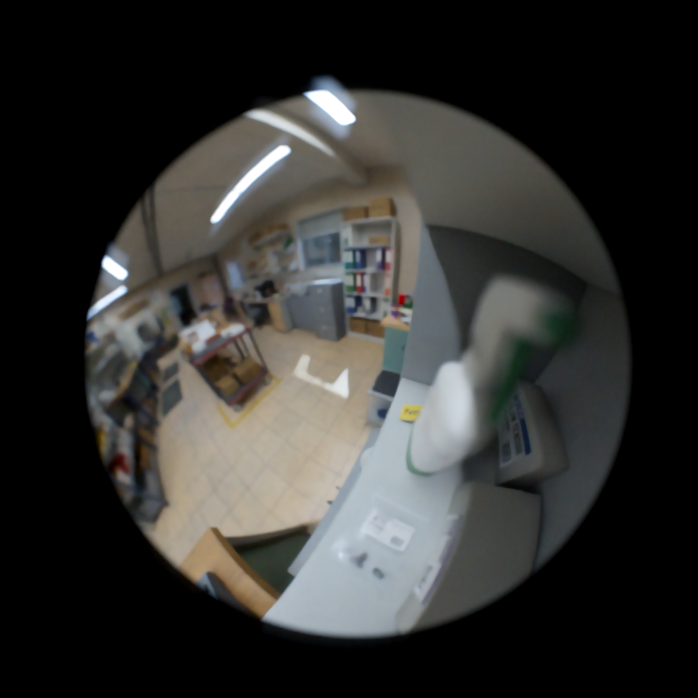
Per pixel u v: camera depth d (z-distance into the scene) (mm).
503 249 112
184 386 1705
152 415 917
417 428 162
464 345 224
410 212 1351
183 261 2373
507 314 51
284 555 276
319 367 2071
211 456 951
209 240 2113
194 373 2001
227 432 1206
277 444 1186
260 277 3319
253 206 1542
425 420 136
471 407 84
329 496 864
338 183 1341
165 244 953
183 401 1443
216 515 537
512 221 52
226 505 640
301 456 1116
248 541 215
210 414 1352
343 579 64
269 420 1388
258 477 912
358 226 1729
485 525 70
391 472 179
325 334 2613
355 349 2401
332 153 600
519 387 167
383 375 1194
